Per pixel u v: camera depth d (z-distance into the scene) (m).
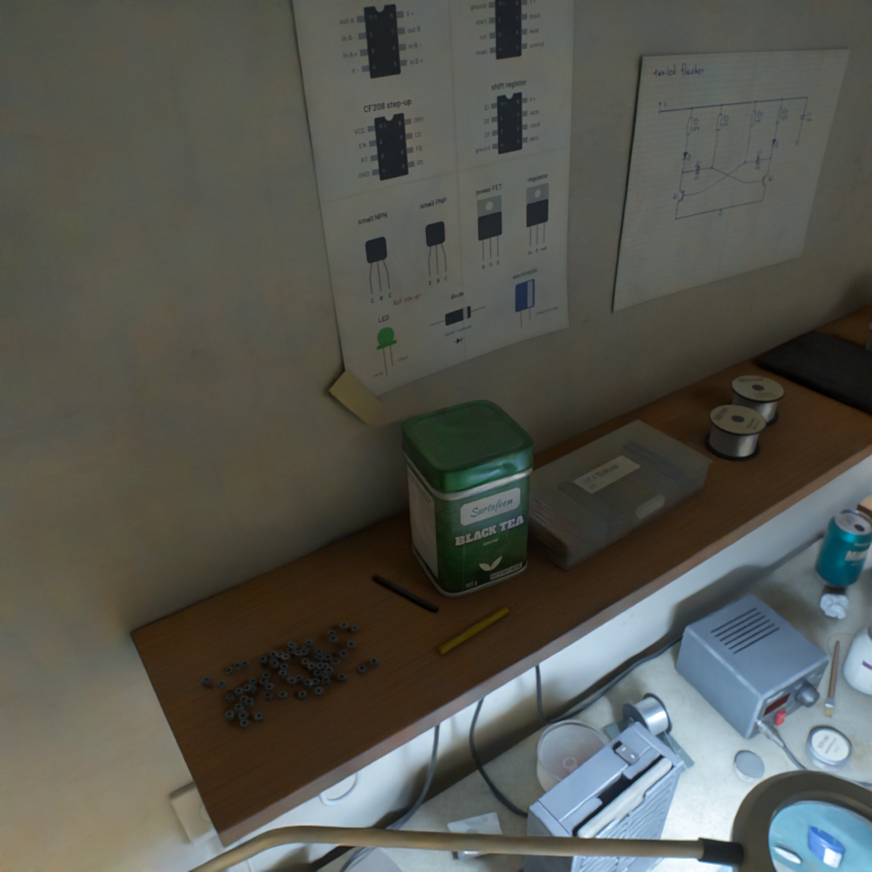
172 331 0.441
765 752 0.878
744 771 0.846
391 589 0.551
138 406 0.451
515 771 0.875
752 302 0.786
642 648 1.042
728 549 1.052
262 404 0.501
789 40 0.627
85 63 0.350
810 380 0.767
